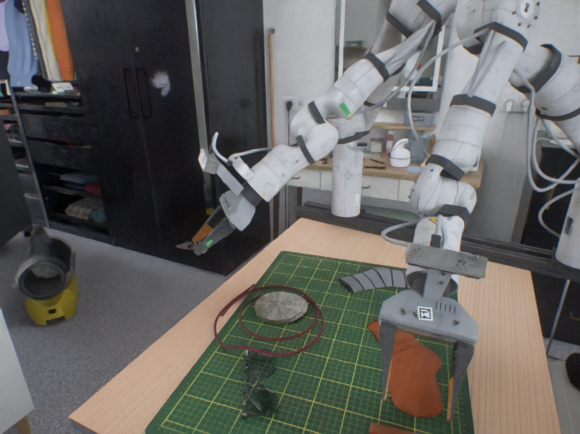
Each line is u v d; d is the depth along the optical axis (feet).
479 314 2.641
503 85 2.090
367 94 2.521
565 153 5.040
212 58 6.498
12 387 4.157
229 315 2.667
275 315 2.577
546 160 5.188
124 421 1.901
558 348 5.912
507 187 6.776
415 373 2.088
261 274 3.168
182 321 2.614
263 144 8.458
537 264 3.111
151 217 8.273
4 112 10.007
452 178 2.263
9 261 8.740
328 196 8.427
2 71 8.726
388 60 2.430
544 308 5.845
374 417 1.890
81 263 8.596
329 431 1.822
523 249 3.306
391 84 3.007
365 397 2.000
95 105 7.876
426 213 2.198
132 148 7.817
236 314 2.663
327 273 3.152
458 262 1.520
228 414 1.917
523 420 1.878
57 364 5.747
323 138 2.497
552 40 5.836
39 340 6.248
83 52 7.523
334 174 3.895
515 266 3.208
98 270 8.295
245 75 7.434
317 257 3.408
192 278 7.927
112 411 1.957
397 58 2.430
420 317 1.744
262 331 2.493
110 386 2.106
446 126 2.152
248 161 8.018
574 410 2.338
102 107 7.804
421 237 1.981
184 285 7.686
